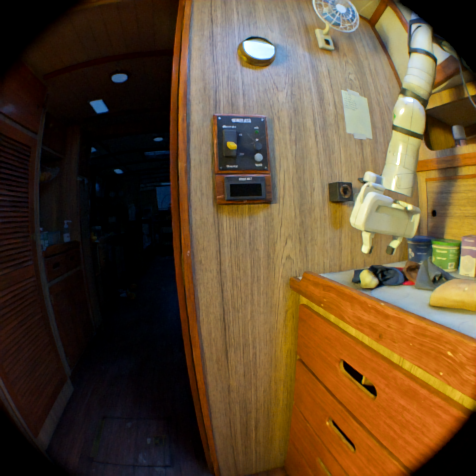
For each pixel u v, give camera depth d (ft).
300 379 2.088
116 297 10.861
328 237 2.253
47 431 2.418
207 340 2.103
